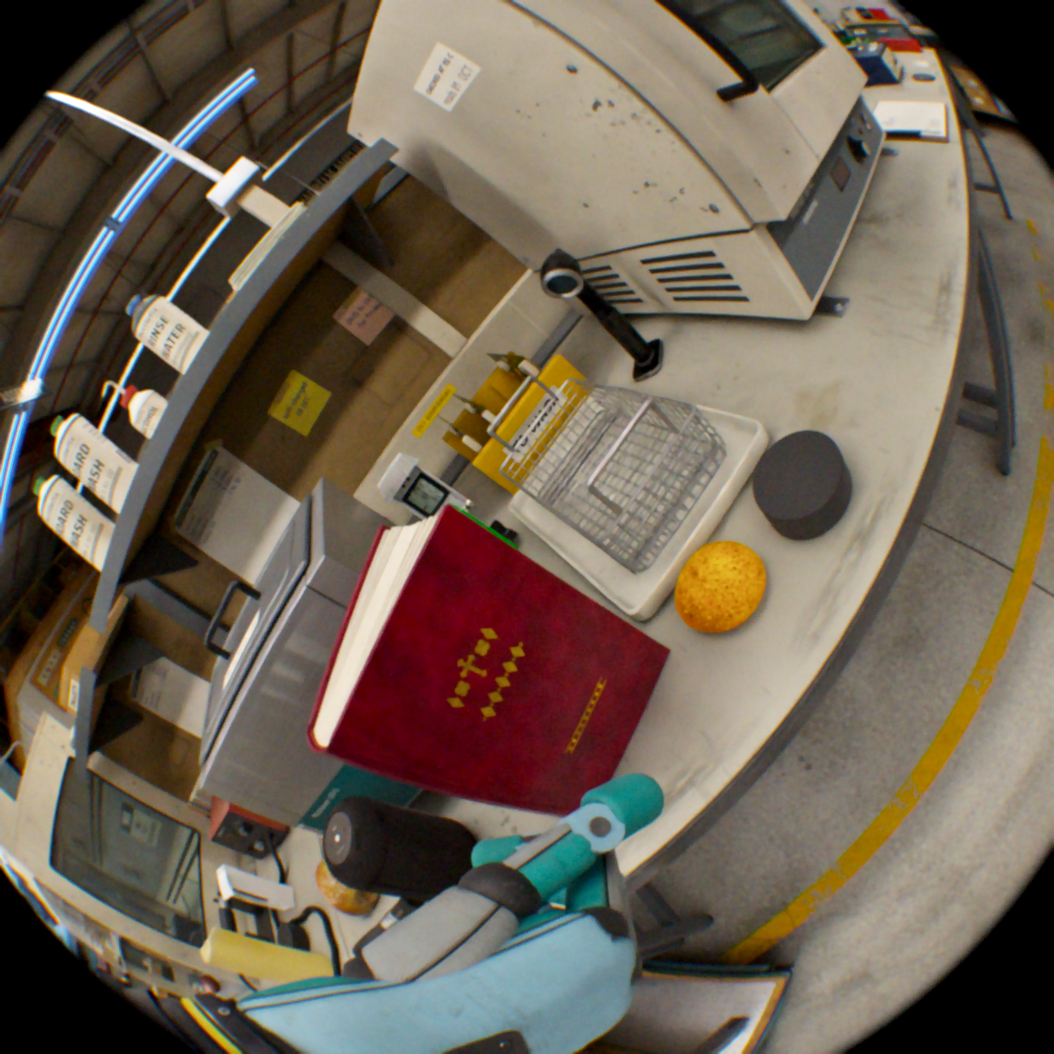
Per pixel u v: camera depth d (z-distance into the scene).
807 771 0.874
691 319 0.594
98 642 0.576
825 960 0.439
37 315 1.599
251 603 0.487
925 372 0.280
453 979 0.061
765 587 0.332
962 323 0.252
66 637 3.113
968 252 0.250
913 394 0.286
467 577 0.270
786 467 0.333
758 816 0.895
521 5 0.196
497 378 0.800
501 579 0.282
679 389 0.539
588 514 0.539
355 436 0.878
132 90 0.934
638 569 0.423
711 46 0.186
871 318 0.352
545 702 0.299
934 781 0.570
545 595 0.299
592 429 0.607
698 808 0.269
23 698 1.938
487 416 0.653
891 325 0.327
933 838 0.470
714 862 0.889
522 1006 0.056
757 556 0.334
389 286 0.800
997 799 0.367
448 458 0.919
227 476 0.800
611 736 0.332
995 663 0.579
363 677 0.235
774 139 0.270
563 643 0.307
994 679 0.562
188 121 1.351
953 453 0.913
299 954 0.356
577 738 0.314
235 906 0.532
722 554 0.339
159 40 0.650
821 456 0.311
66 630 3.181
